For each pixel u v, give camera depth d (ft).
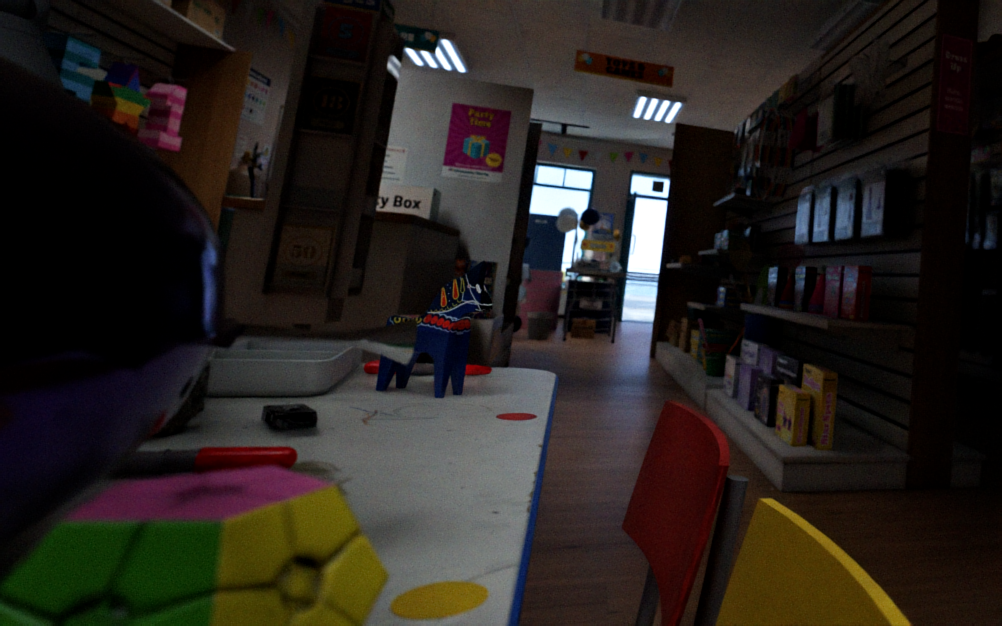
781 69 23.723
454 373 2.214
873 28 11.924
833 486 8.485
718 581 1.760
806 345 13.199
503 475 1.409
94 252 0.652
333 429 1.672
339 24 7.449
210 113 16.311
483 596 0.889
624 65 21.125
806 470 8.385
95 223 0.661
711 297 21.812
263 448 1.310
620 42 22.237
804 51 21.738
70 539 0.498
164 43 15.714
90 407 0.665
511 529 1.124
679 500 2.156
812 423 9.024
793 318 10.119
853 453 8.704
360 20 7.521
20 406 0.598
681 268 21.138
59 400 0.630
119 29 14.263
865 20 12.315
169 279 0.743
